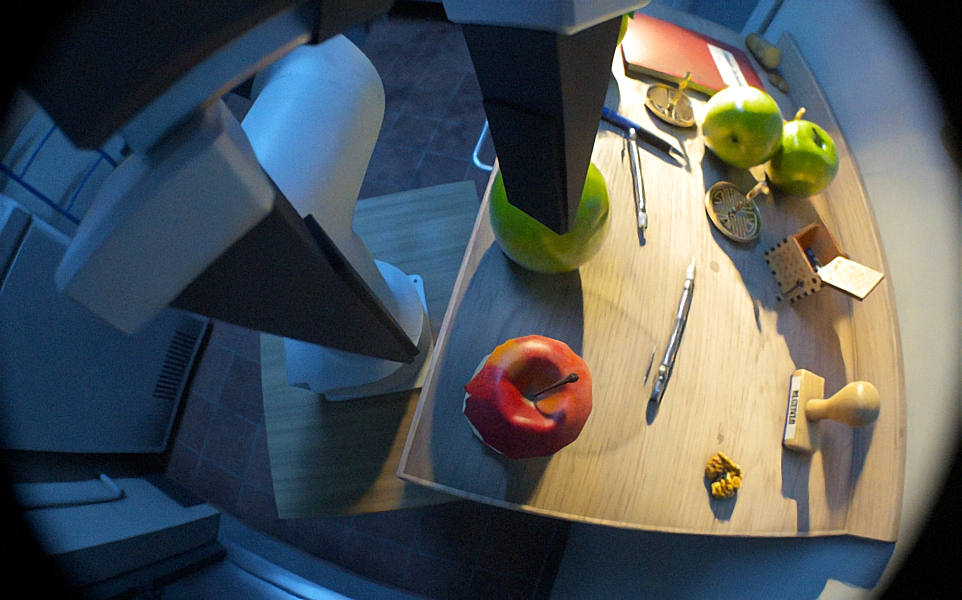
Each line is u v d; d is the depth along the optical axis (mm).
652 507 190
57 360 526
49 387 502
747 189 283
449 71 1655
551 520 975
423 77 1634
